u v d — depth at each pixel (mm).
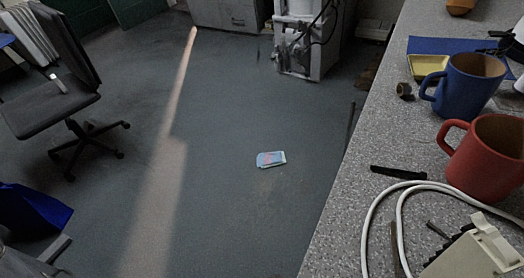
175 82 2323
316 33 1836
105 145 1685
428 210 342
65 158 1767
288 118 1832
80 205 1481
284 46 1998
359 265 304
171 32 3146
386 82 548
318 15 1697
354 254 313
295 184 1439
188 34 3052
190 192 1470
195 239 1271
